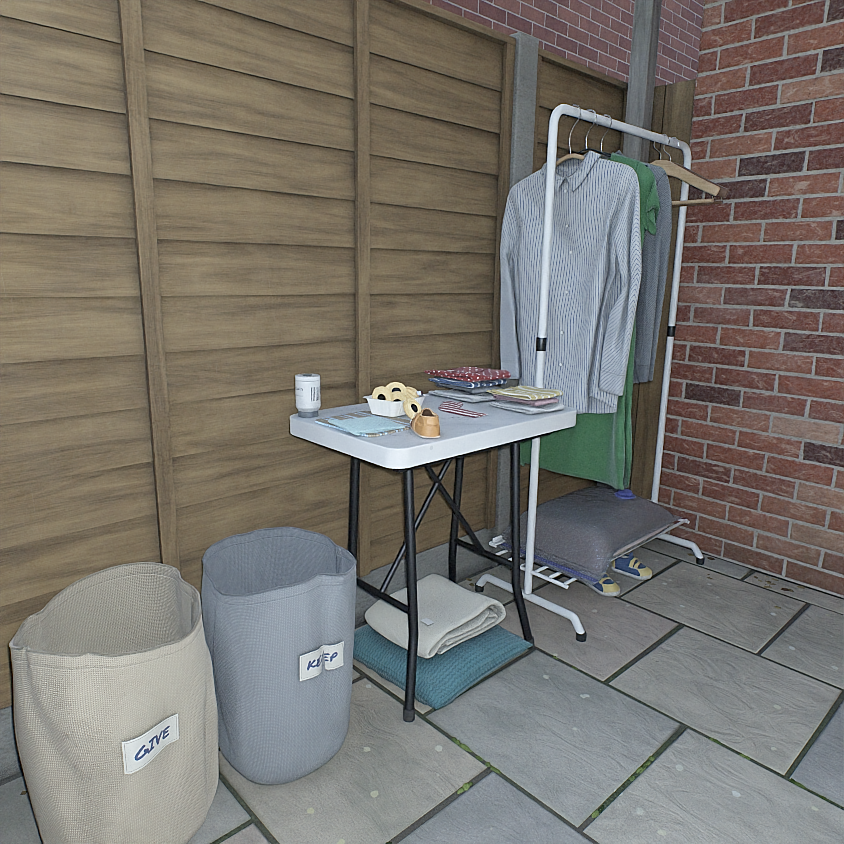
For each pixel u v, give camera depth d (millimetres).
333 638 1353
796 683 1795
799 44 2143
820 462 2267
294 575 1611
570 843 1274
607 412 1932
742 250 2358
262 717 1321
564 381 1990
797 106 2170
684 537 2672
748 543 2486
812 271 2205
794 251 2239
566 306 1962
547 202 1846
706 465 2564
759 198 2296
